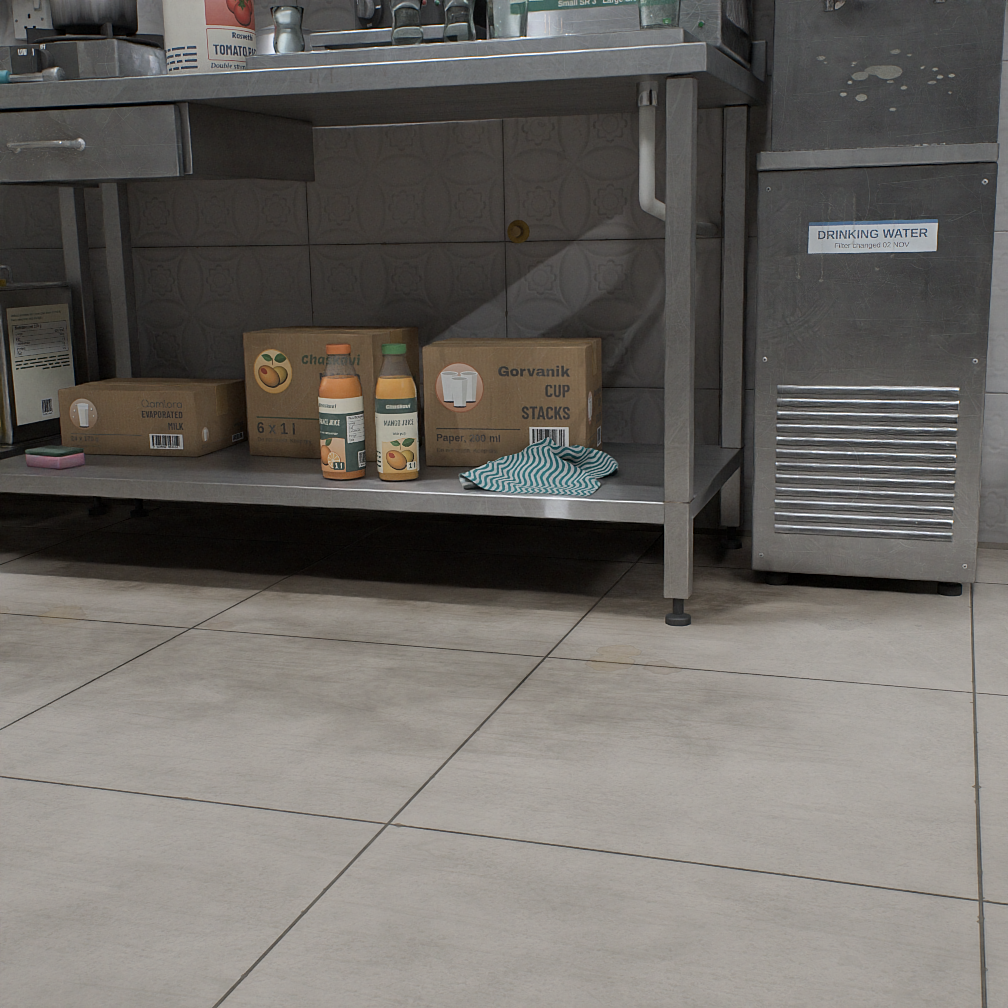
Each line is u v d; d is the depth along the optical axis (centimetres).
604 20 220.9
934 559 227.5
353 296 295.5
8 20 308.7
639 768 159.8
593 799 151.4
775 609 224.5
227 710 182.2
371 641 211.5
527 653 203.8
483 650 205.7
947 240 217.2
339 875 134.8
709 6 215.4
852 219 221.0
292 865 137.2
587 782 156.0
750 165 264.0
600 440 259.8
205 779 159.3
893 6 226.8
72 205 298.0
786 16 232.3
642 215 272.4
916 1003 111.1
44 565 265.3
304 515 307.2
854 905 127.0
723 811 147.7
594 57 199.8
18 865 138.7
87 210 311.9
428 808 149.9
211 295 306.3
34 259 318.9
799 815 146.4
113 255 297.3
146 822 148.0
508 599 233.8
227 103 229.1
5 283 281.4
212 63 231.3
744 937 121.7
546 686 189.0
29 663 204.3
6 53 245.7
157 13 296.9
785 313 227.3
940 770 157.7
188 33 230.5
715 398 275.0
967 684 186.6
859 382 225.7
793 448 231.2
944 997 111.9
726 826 144.0
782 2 232.1
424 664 199.7
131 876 135.7
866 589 235.7
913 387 223.0
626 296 276.6
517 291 283.6
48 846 142.9
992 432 259.7
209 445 269.3
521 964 117.9
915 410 223.8
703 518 280.6
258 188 297.5
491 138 279.0
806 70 233.0
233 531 292.1
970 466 222.8
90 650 210.1
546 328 283.2
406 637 213.2
